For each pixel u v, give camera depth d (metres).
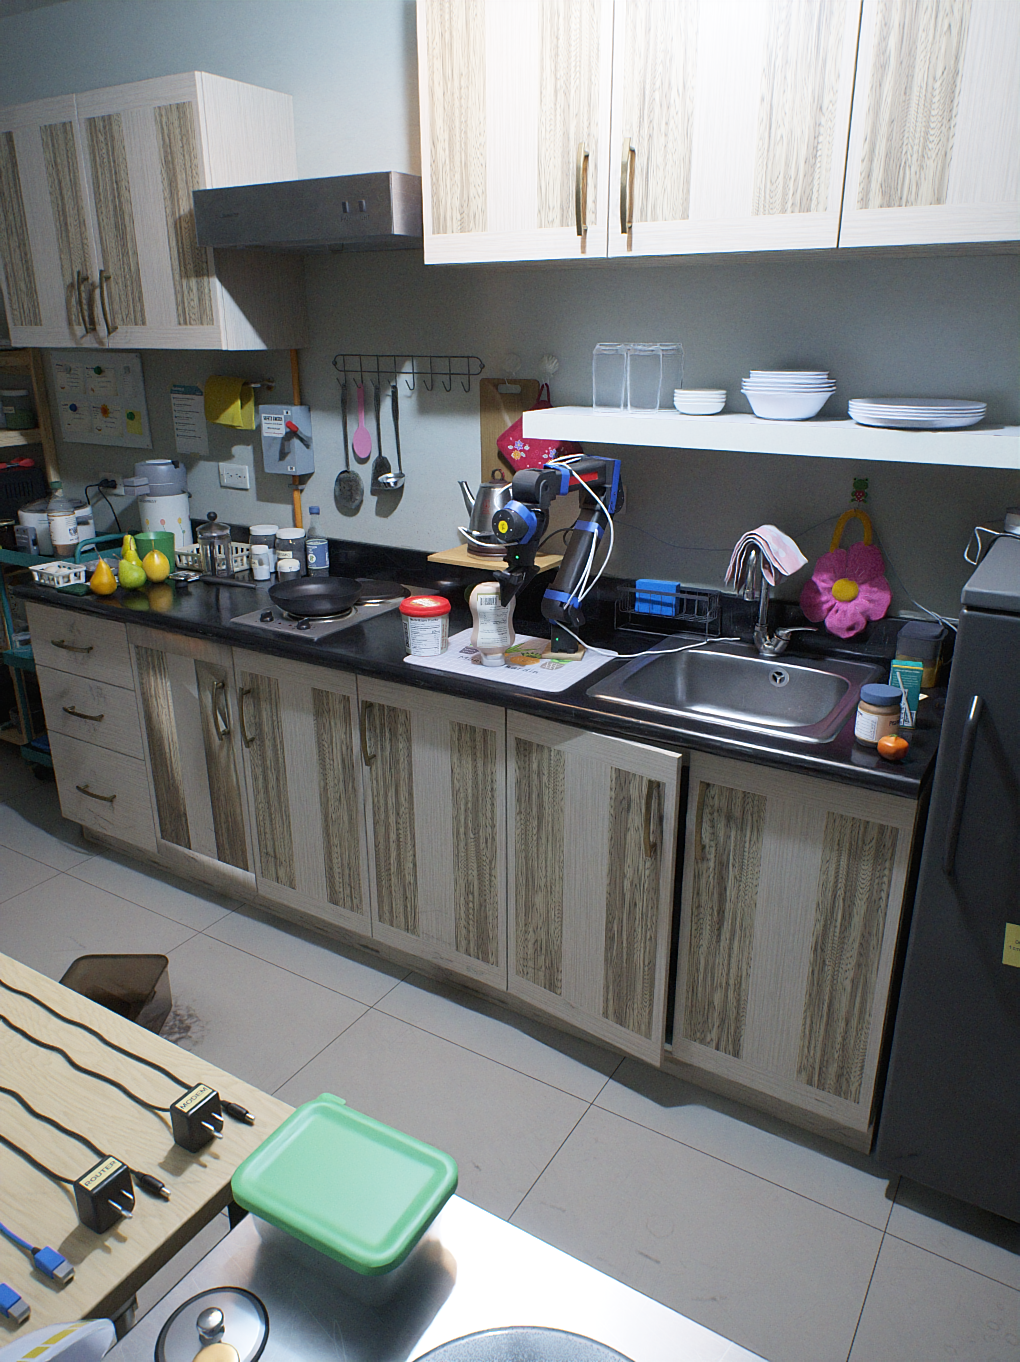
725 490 2.227
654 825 1.857
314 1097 2.089
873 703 1.679
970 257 1.846
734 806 1.801
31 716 3.609
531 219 1.944
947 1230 1.779
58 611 2.751
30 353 3.326
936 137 1.549
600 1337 0.773
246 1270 0.829
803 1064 1.886
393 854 2.319
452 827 2.192
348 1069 2.167
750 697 2.175
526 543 1.986
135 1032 1.109
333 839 2.416
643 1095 2.093
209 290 2.443
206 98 2.307
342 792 2.349
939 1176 1.758
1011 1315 1.626
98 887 2.873
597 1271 0.827
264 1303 0.801
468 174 1.987
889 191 1.605
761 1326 1.609
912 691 1.759
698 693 2.230
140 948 2.591
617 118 1.800
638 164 1.804
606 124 1.813
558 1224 1.792
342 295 2.626
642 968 1.974
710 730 1.781
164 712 2.628
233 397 2.813
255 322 2.551
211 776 2.601
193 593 2.703
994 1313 1.629
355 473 2.767
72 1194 0.902
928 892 1.615
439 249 2.071
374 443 2.714
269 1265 0.833
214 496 3.109
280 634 2.341
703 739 1.766
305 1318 0.788
